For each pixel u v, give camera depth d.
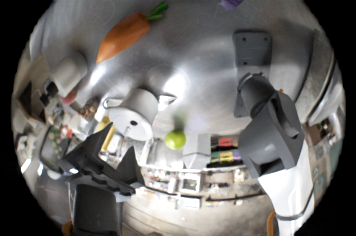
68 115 0.508
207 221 1.226
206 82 0.169
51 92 0.068
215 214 1.302
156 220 1.522
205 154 1.414
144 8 0.075
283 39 0.059
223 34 0.097
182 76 0.166
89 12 0.051
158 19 0.090
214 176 1.995
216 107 0.217
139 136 0.188
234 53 0.115
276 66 0.103
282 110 0.053
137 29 0.079
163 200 1.953
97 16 0.065
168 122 0.294
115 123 0.169
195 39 0.112
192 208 1.477
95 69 0.158
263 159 0.067
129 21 0.068
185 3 0.069
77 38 0.084
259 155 0.071
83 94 0.233
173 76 0.168
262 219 0.608
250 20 0.065
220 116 0.241
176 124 0.297
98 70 0.161
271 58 0.090
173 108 0.239
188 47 0.123
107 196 0.058
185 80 0.172
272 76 0.121
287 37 0.051
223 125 0.273
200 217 1.363
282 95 0.067
